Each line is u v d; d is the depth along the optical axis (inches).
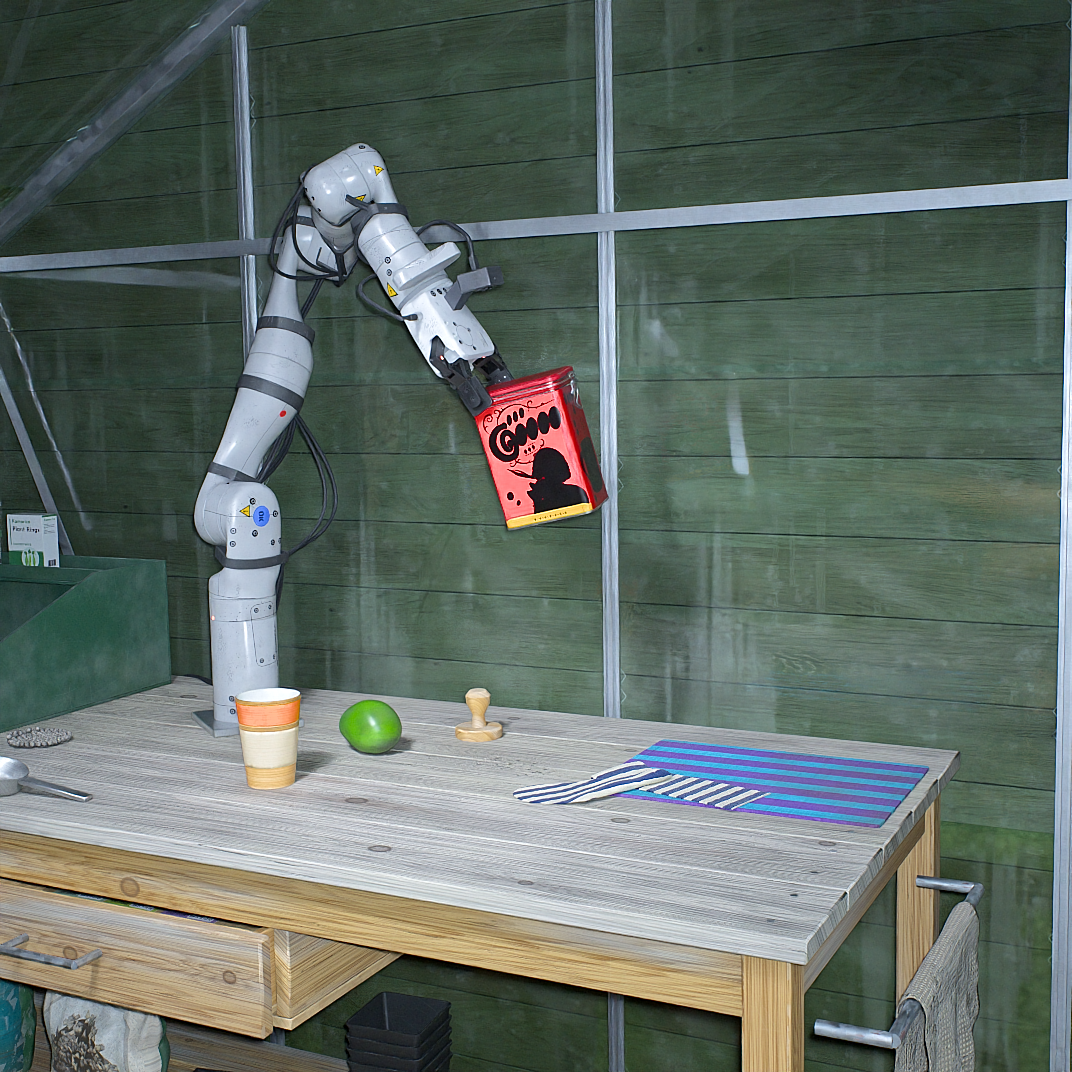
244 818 63.85
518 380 71.13
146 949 62.81
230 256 91.56
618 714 83.34
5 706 80.61
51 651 83.53
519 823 62.39
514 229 82.44
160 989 62.68
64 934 64.95
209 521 79.30
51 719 83.47
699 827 61.37
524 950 55.24
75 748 76.71
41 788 67.38
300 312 82.84
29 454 100.78
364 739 73.15
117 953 63.60
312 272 83.99
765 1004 50.59
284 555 80.89
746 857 57.47
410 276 68.72
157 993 62.78
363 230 70.98
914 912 72.18
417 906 57.24
